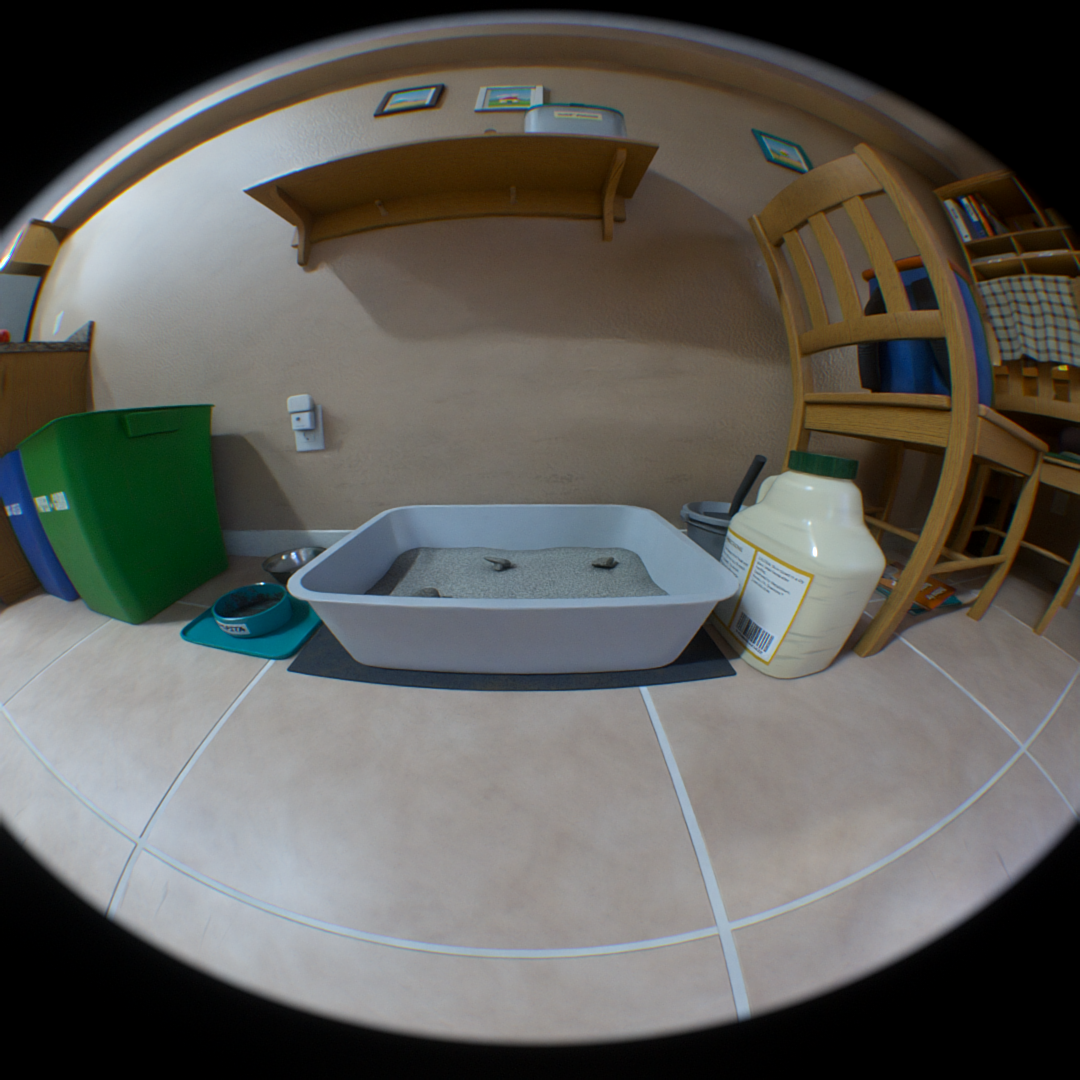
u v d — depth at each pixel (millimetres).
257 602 507
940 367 280
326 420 620
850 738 231
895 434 348
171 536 472
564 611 329
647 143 213
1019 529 278
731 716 307
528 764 263
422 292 519
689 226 447
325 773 221
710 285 514
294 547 724
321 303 509
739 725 291
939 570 307
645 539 629
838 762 204
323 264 465
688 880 117
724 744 268
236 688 308
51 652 207
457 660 372
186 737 205
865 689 299
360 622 337
